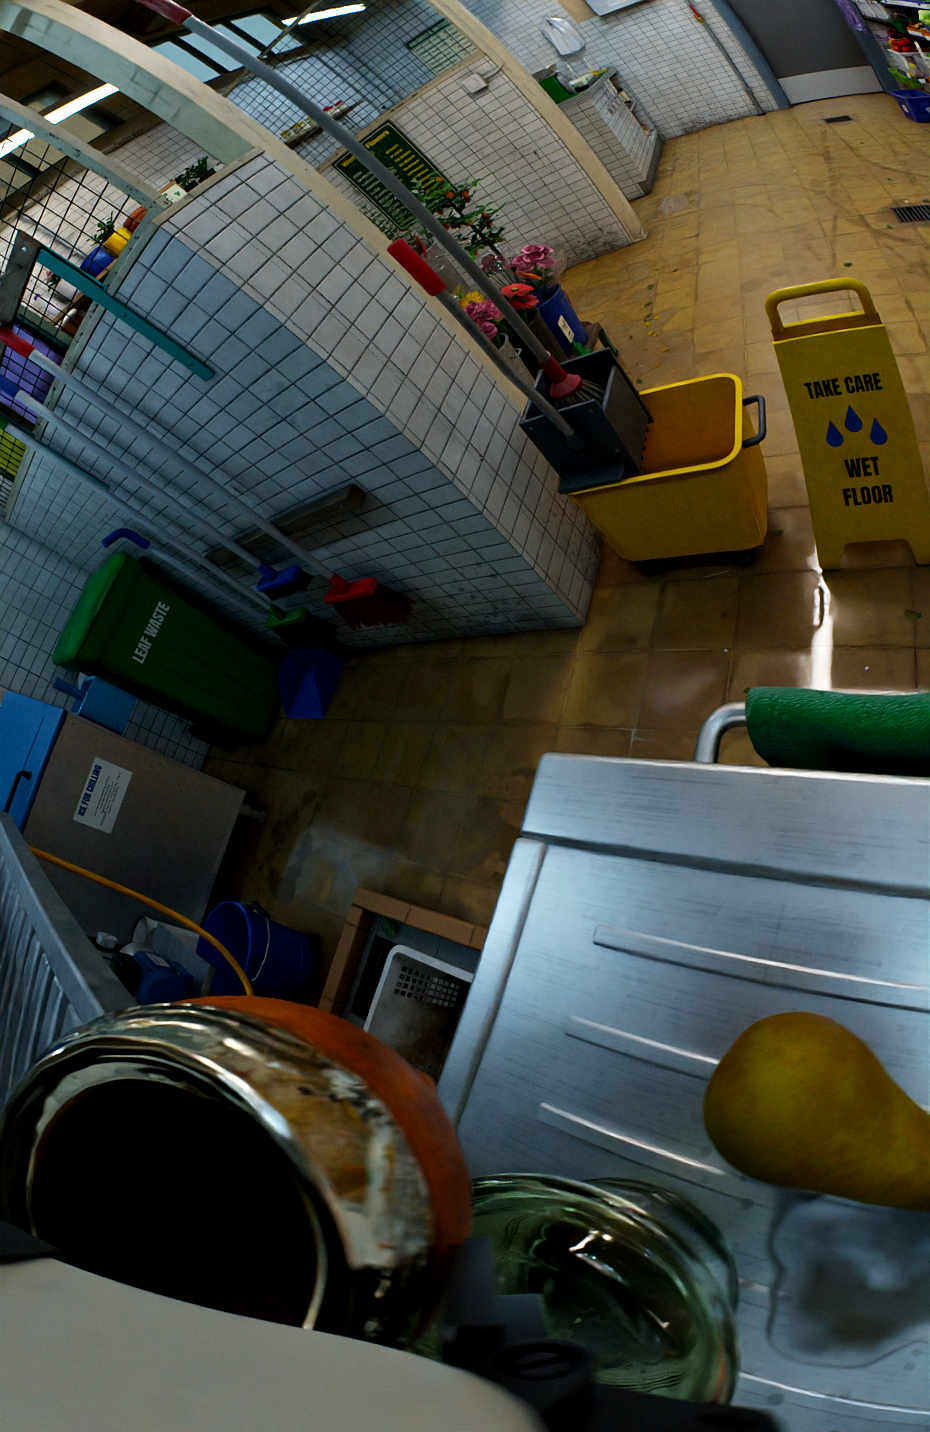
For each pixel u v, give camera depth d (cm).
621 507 115.3
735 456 91.6
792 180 165.8
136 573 174.6
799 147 173.8
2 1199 5.9
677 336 169.9
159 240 61.6
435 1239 7.4
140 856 167.4
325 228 80.2
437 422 105.1
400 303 95.4
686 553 123.2
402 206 231.1
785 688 28.2
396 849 158.0
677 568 135.1
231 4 156.1
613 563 149.0
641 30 180.7
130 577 173.2
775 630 112.5
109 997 25.4
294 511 132.5
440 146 190.3
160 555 167.7
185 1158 11.9
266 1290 9.7
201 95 54.8
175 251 64.0
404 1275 6.0
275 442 109.7
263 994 145.6
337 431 102.5
